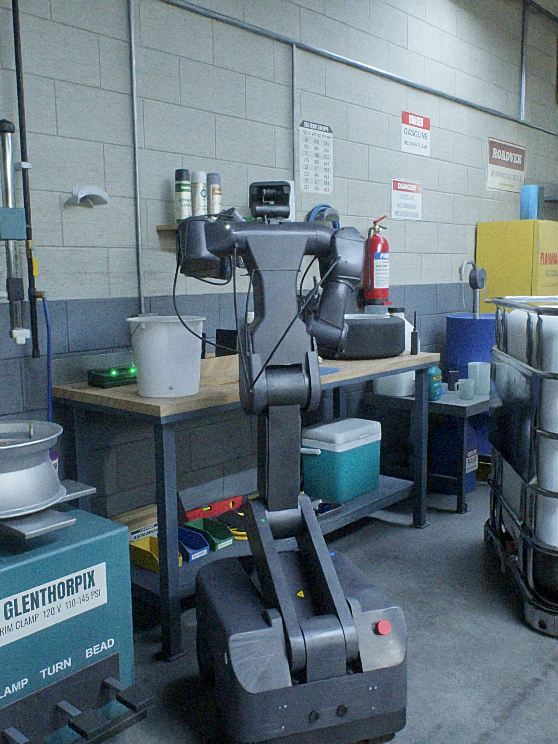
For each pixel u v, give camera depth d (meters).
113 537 2.051
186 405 2.402
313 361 2.157
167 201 3.116
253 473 3.676
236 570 2.312
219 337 3.168
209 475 3.444
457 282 5.116
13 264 2.313
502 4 5.272
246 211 3.481
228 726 1.922
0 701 1.829
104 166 2.865
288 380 2.137
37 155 2.648
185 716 2.178
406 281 4.611
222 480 3.513
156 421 2.343
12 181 2.286
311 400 2.157
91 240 2.849
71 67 2.721
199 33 3.171
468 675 2.379
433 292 4.877
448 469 4.261
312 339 2.178
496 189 5.445
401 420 4.707
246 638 1.912
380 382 4.198
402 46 4.355
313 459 3.522
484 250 5.198
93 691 2.037
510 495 3.099
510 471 3.099
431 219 4.777
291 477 2.212
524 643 2.578
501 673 2.389
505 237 5.084
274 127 3.578
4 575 1.808
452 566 3.250
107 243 2.906
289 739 1.918
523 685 2.319
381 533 3.666
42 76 2.637
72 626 1.972
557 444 2.555
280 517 2.216
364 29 4.059
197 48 3.169
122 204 2.944
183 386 2.477
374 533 3.667
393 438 4.652
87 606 2.003
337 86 3.921
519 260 5.037
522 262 5.024
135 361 2.497
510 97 5.497
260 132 3.507
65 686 1.966
